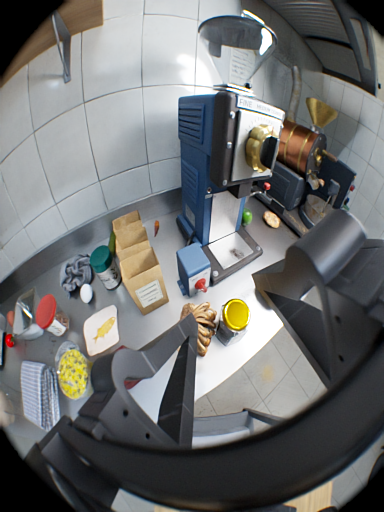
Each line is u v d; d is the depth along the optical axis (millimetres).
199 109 262
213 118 235
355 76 261
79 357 191
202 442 489
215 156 272
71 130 263
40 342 244
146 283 315
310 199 701
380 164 509
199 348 300
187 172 414
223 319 291
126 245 380
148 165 509
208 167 337
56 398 167
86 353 285
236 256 486
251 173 309
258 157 255
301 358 967
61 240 411
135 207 558
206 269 382
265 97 543
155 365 54
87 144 327
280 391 825
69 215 407
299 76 401
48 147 232
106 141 363
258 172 319
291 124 553
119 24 124
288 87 540
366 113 435
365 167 660
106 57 186
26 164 191
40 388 129
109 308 371
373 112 367
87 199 429
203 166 340
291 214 694
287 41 323
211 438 505
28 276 340
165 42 242
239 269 484
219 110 212
